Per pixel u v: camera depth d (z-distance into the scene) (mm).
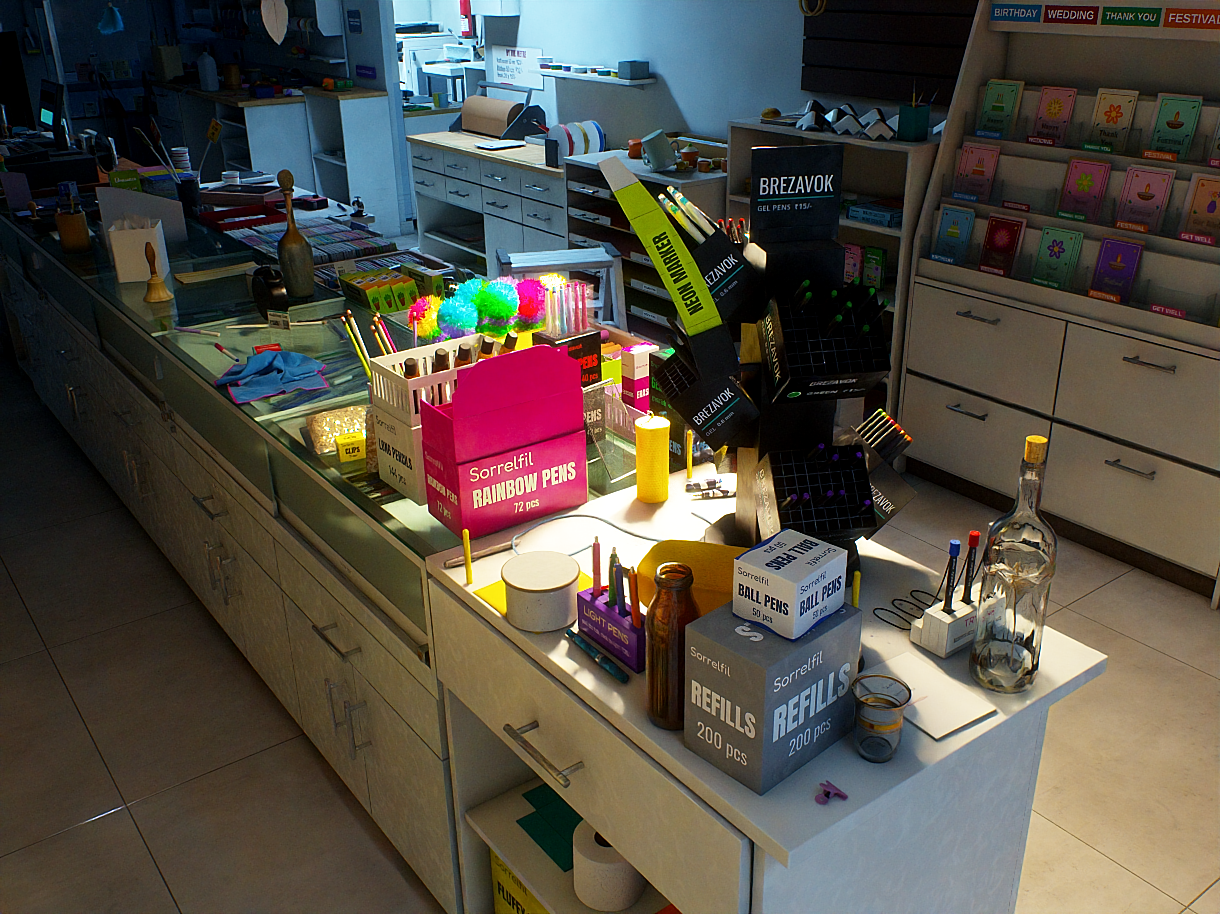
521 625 1578
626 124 5447
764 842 1216
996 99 3634
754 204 1507
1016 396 3587
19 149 4687
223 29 8953
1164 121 3217
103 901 2297
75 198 4406
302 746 2738
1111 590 3336
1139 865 2338
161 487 3246
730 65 4777
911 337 3871
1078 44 3511
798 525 1512
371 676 2149
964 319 3674
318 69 8112
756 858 1254
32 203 4112
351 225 4064
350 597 2127
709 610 1405
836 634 1272
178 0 10230
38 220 4126
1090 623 3175
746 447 1619
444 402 1913
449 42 11517
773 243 1526
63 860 2404
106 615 3304
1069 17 3389
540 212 5283
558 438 1865
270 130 7588
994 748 1486
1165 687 2896
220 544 2828
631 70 5102
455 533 1844
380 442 2007
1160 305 3141
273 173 7692
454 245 6113
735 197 4374
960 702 1406
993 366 3629
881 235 4339
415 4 11854
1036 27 3483
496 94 6318
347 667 2256
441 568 1746
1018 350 3538
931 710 1392
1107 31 3307
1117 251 3254
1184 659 3008
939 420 3865
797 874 1292
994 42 3658
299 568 2350
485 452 1797
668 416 2082
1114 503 3402
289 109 7619
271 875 2354
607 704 1423
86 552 3660
